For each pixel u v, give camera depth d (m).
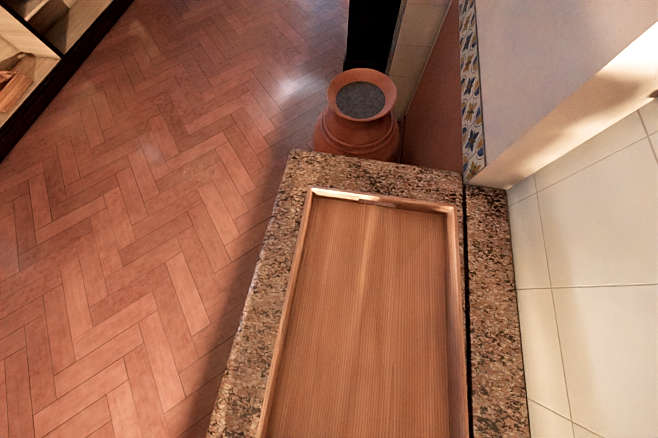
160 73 2.251
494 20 0.635
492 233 0.580
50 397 1.284
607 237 0.366
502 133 0.513
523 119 0.453
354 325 0.429
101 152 1.925
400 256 0.470
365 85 1.099
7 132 1.969
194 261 1.521
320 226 0.505
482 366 0.479
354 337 0.421
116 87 2.217
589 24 0.346
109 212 1.704
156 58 2.342
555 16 0.416
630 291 0.326
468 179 0.621
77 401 1.269
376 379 0.396
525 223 0.537
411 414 0.375
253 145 1.847
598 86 0.337
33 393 1.297
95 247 1.606
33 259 1.603
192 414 1.212
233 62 2.240
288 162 0.703
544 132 0.430
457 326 0.384
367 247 0.481
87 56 2.421
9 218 1.742
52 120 2.106
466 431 0.332
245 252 1.521
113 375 1.304
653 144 0.328
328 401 0.389
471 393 0.466
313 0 2.539
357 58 1.975
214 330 1.357
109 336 1.383
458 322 0.384
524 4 0.513
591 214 0.396
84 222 1.686
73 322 1.427
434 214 0.498
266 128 1.904
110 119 2.062
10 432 1.236
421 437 0.363
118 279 1.510
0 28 2.062
